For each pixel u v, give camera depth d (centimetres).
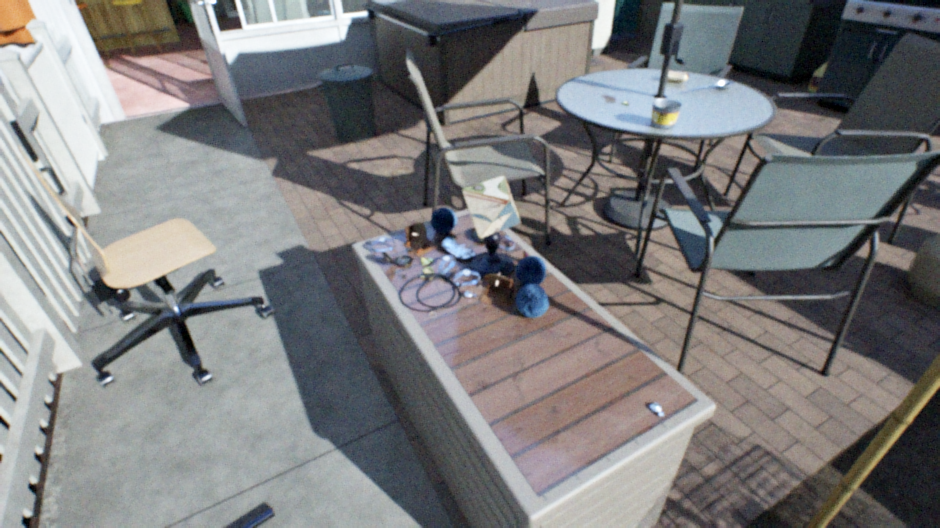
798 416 181.9
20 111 252.7
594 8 439.3
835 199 154.8
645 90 269.1
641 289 243.3
